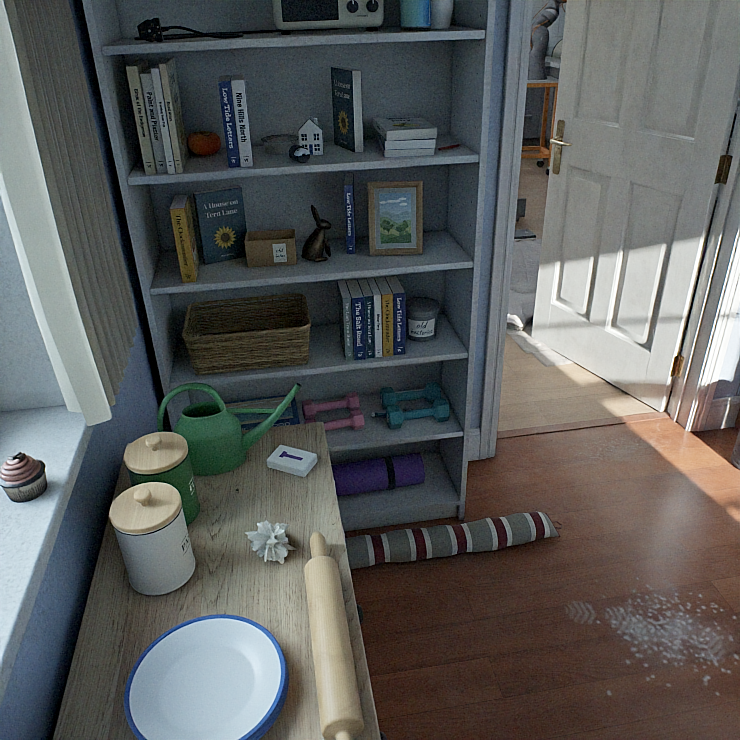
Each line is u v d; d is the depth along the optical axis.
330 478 1.268
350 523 2.213
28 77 0.786
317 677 0.858
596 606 1.929
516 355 3.247
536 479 2.435
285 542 1.098
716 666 1.743
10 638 0.731
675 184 2.419
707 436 2.633
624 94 2.505
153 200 1.841
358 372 2.231
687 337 2.598
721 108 2.184
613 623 1.875
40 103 0.829
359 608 1.153
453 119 1.837
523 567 2.069
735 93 2.140
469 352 1.928
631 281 2.729
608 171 2.674
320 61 1.733
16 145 0.778
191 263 1.687
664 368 2.695
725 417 2.649
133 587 1.037
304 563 1.082
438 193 1.966
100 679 0.903
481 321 2.260
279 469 1.289
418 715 1.653
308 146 1.678
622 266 2.759
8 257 1.009
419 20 1.505
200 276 1.747
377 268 1.763
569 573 2.042
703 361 2.512
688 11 2.193
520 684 1.719
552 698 1.682
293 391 1.265
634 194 2.607
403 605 1.954
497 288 2.185
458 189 1.861
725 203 2.275
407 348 1.966
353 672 0.862
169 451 1.113
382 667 1.775
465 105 1.716
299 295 2.014
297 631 0.966
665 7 2.269
